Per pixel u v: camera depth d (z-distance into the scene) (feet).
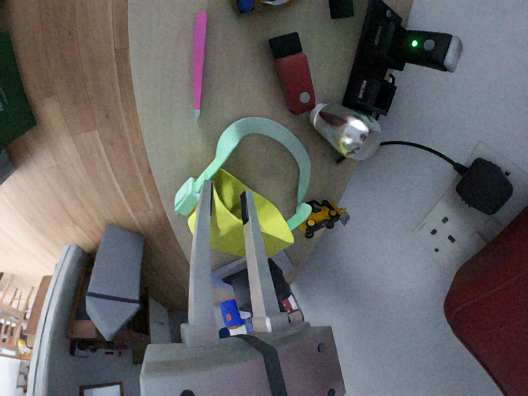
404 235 0.743
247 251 0.429
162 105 0.394
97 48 1.271
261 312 0.325
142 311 5.257
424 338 0.564
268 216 0.860
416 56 0.326
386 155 0.795
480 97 0.311
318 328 0.308
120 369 2.885
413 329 0.639
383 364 0.791
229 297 1.626
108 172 2.623
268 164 0.696
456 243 0.424
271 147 0.646
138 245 3.715
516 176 0.221
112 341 2.519
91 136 2.045
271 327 0.293
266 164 0.692
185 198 0.454
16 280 2.273
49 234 2.480
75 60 1.176
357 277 1.092
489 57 0.225
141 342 3.748
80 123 1.798
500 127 0.275
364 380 0.936
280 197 0.858
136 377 3.358
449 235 0.473
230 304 1.612
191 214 0.506
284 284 1.217
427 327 0.563
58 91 1.269
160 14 0.231
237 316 1.539
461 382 0.298
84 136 1.966
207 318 0.246
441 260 0.479
